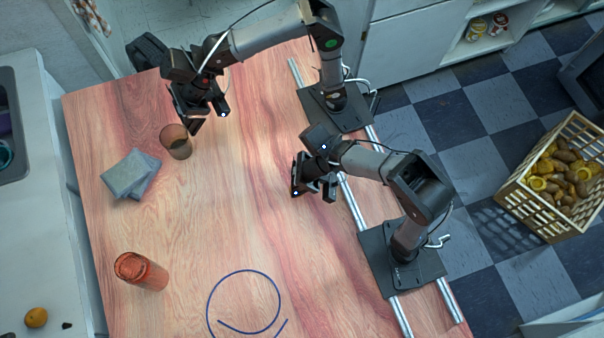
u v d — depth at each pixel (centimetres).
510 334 197.8
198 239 122.1
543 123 236.2
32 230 118.9
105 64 157.7
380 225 121.7
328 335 113.8
